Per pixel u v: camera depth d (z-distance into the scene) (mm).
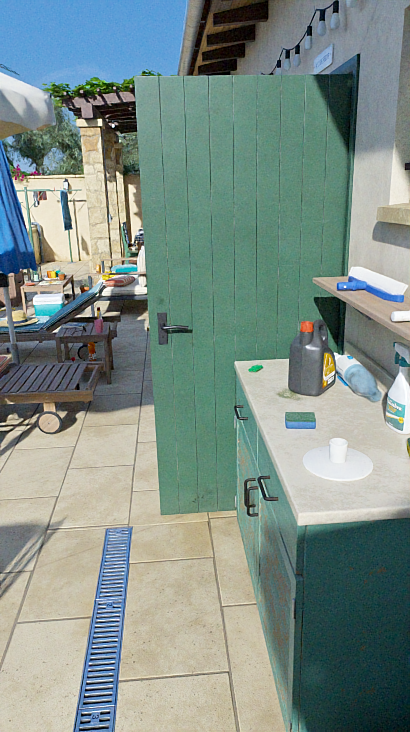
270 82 2154
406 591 1357
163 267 2348
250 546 2160
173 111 2158
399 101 1790
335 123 2222
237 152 2226
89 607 2160
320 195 2307
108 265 8652
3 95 1693
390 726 1502
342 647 1397
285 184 2281
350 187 2247
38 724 1691
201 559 2423
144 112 2150
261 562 1900
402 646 1413
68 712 1728
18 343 5998
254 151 2230
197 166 2230
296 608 1348
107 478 3127
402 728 1508
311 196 2306
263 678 1828
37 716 1717
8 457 3412
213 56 4769
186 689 1794
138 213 12846
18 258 4281
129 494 2957
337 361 2097
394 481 1370
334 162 2270
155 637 2006
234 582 2276
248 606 2144
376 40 1934
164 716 1704
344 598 1347
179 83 2128
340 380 2080
